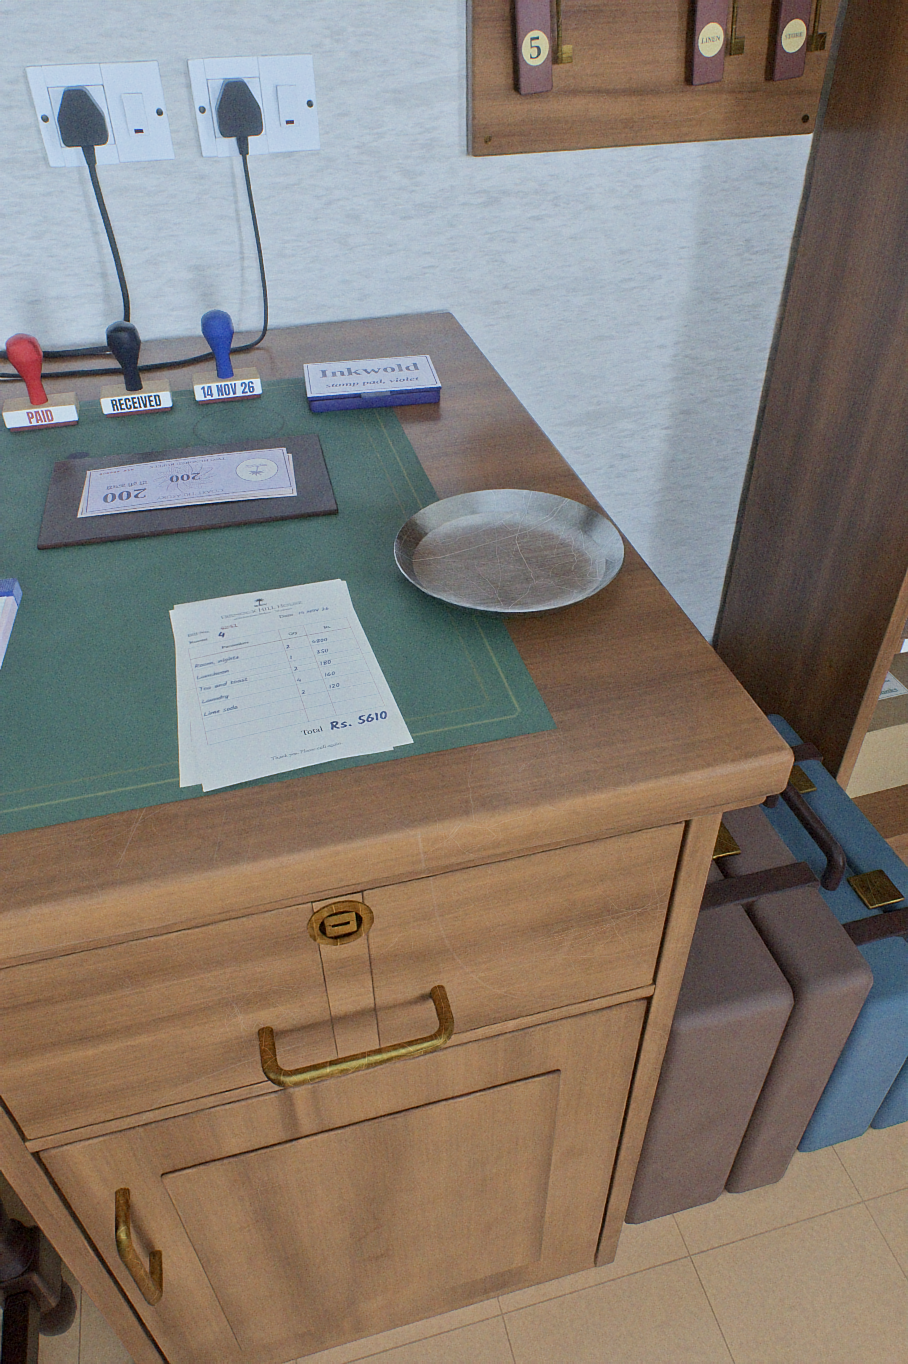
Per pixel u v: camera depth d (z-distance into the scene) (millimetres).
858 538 1029
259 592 587
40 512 672
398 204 929
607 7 852
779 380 1122
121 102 813
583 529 630
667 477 1207
